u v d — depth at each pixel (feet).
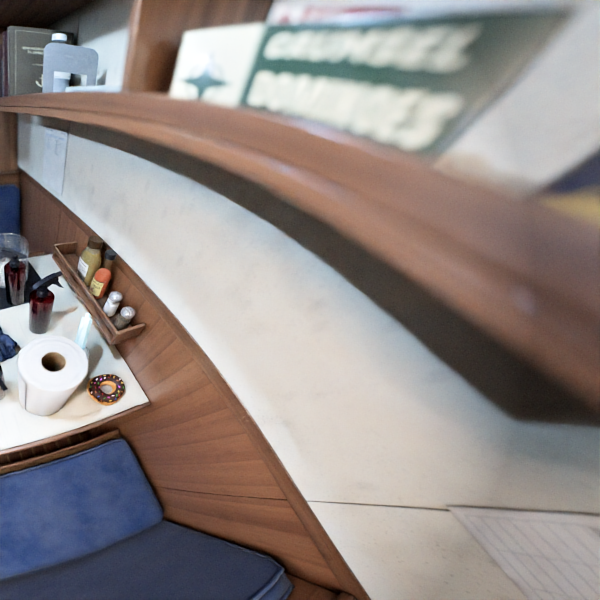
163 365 1.652
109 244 2.020
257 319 0.886
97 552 1.450
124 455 2.162
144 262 1.643
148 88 0.566
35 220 3.783
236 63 0.316
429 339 0.257
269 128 0.261
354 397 0.454
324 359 0.580
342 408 0.490
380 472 0.315
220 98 0.406
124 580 0.914
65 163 2.308
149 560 1.058
